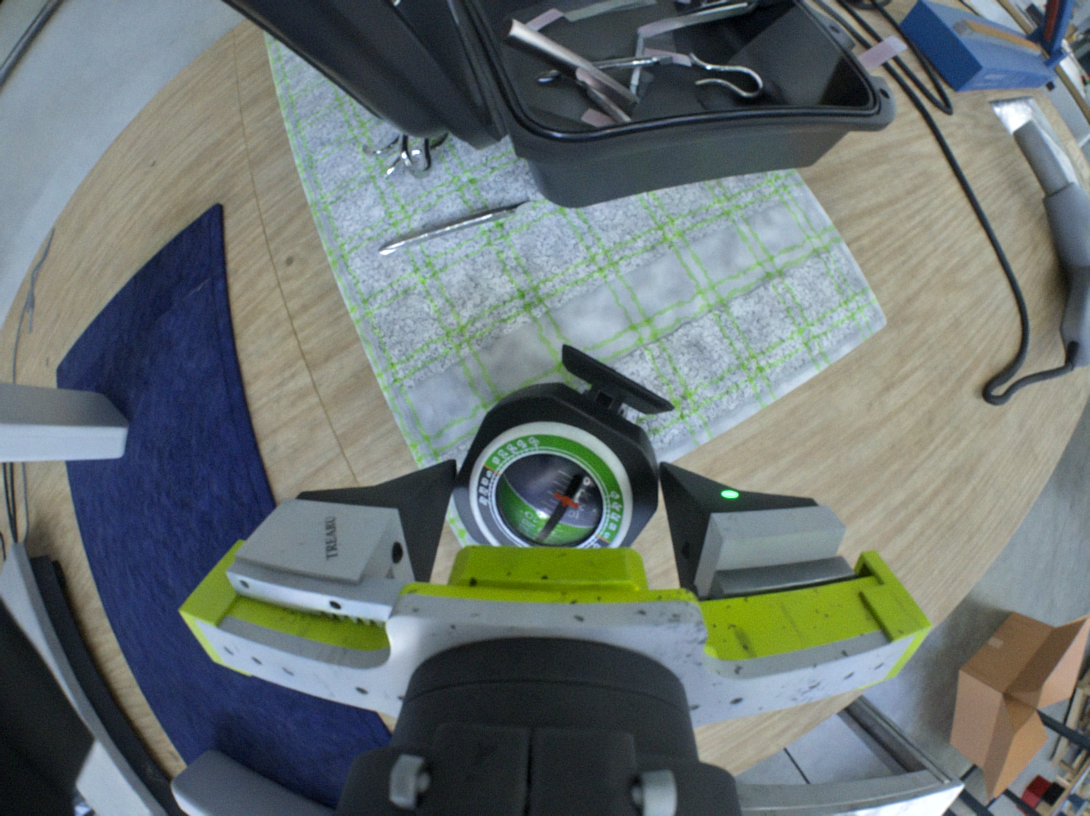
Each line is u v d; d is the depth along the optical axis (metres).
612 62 0.186
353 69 0.074
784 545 0.093
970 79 0.169
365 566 0.084
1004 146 0.199
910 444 0.193
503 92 0.136
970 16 0.149
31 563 0.165
